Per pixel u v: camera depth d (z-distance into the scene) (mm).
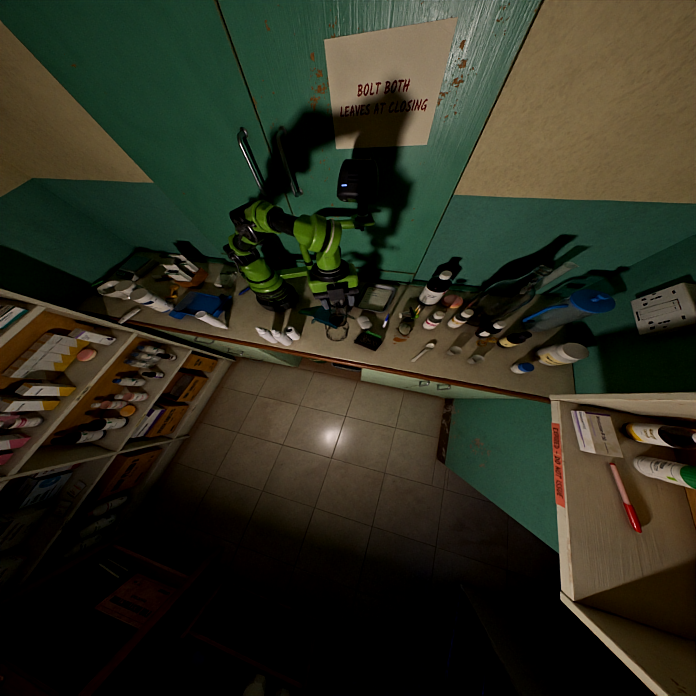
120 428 1061
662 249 484
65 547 1100
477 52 266
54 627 900
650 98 286
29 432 758
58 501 936
